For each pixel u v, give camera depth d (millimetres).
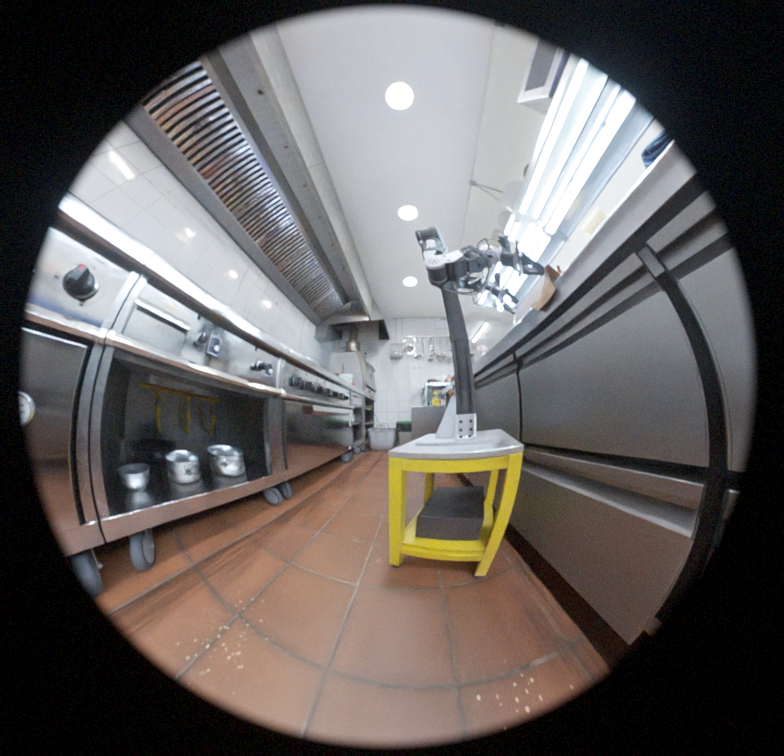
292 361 892
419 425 2364
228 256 738
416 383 3293
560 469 215
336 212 993
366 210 1166
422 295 2823
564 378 243
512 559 182
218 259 635
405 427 2759
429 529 343
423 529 351
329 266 1978
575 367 200
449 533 313
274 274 1463
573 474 161
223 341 407
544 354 340
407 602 130
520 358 485
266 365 628
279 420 758
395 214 1237
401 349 3460
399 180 769
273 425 703
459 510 363
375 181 780
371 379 2996
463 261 377
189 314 218
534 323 343
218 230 468
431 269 406
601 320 106
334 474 1342
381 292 2762
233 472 415
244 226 673
